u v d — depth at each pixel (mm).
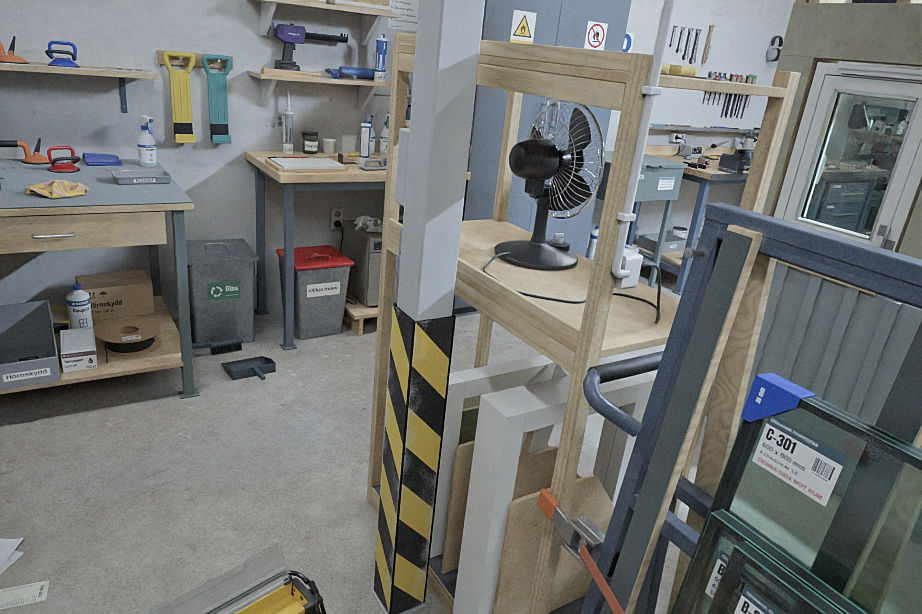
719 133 5303
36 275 3088
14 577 1827
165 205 2434
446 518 1918
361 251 3525
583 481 1656
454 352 3458
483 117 3488
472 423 1944
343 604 1854
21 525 2011
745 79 5115
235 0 3105
